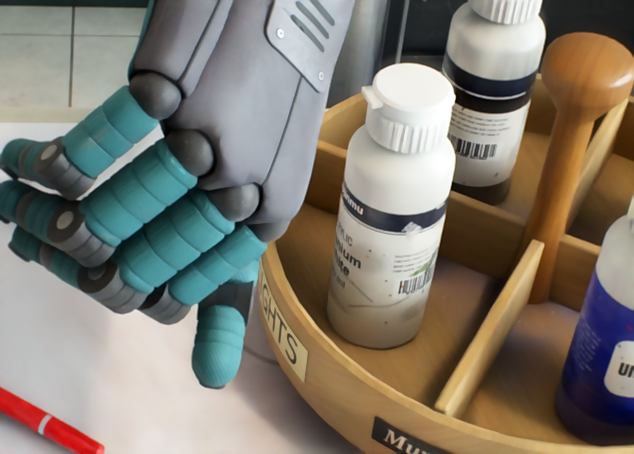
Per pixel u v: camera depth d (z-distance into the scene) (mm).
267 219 417
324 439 593
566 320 630
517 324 624
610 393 551
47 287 645
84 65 2019
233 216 406
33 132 729
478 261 643
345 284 586
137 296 417
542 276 625
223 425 593
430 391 589
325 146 647
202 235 407
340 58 1465
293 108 417
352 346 604
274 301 586
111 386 603
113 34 2086
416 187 540
